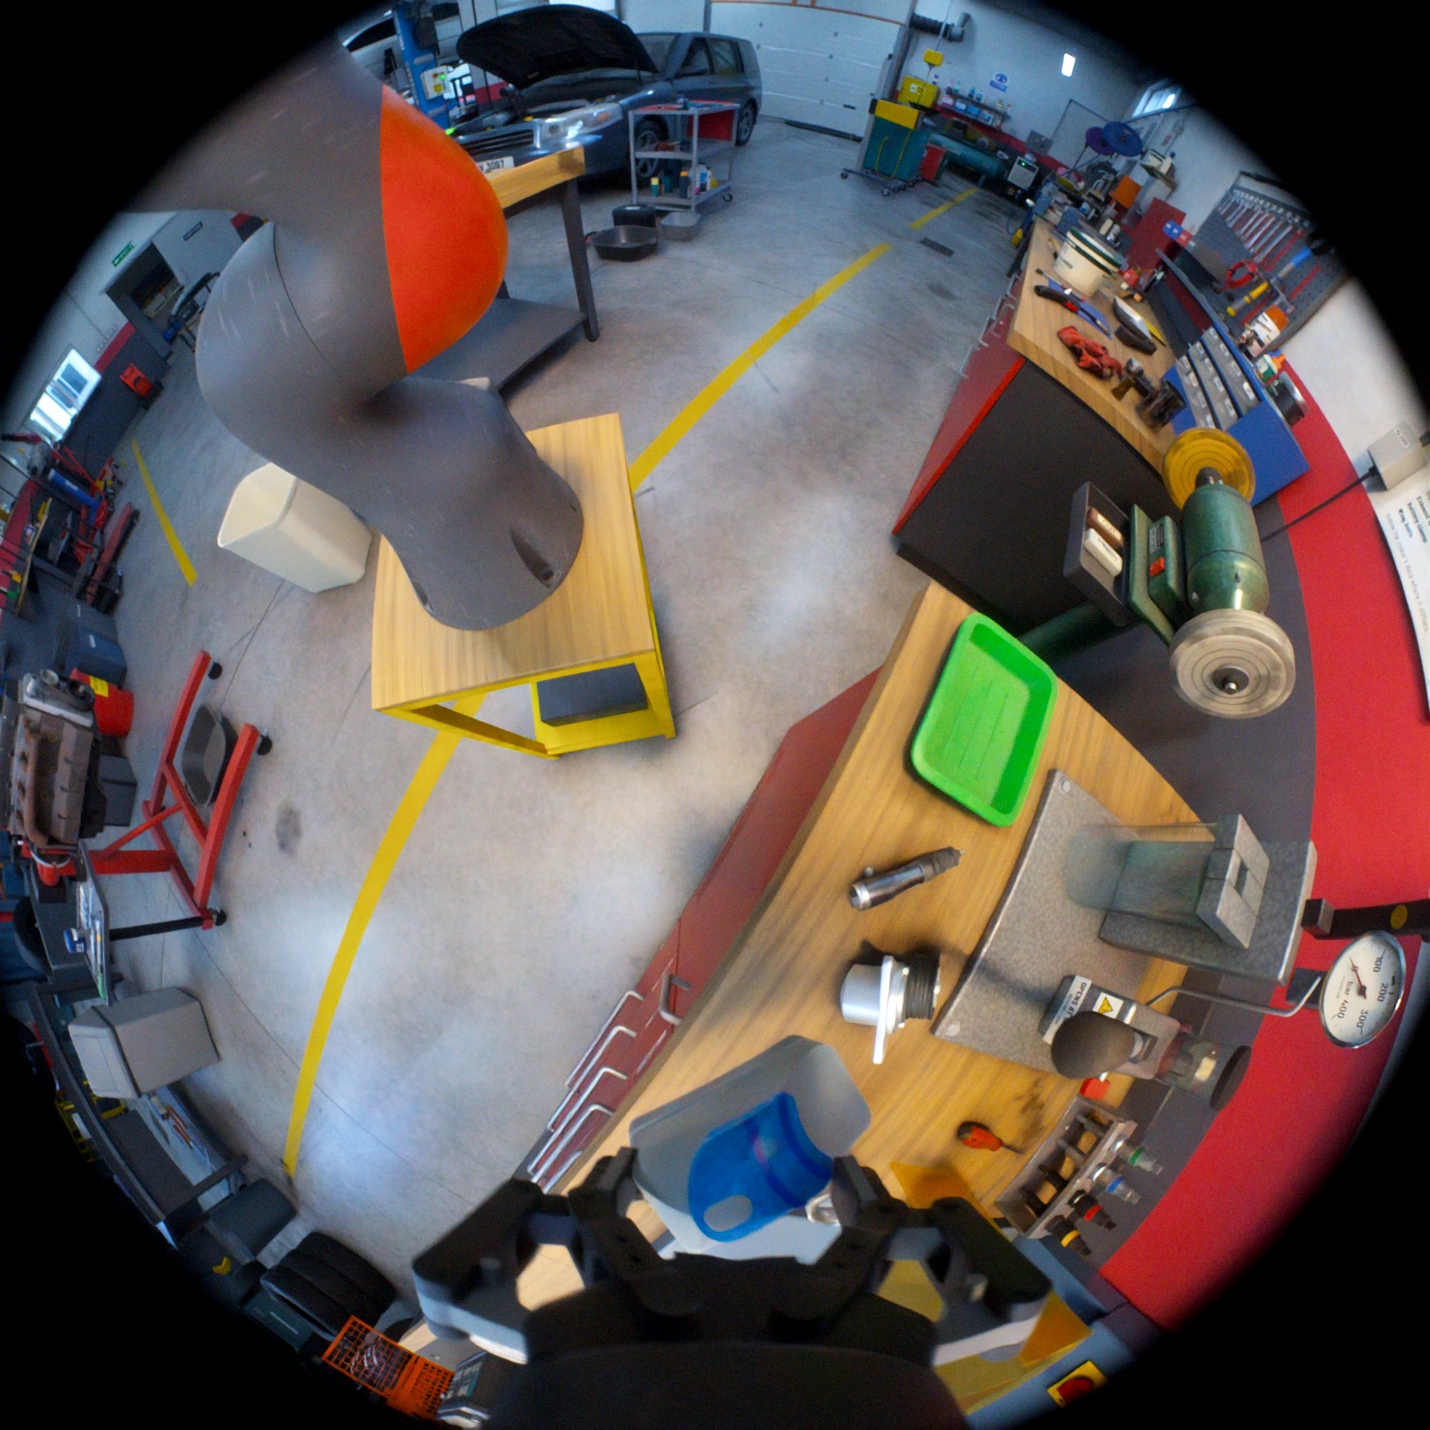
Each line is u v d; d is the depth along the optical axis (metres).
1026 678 0.383
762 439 1.488
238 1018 0.918
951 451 0.924
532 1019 1.086
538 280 1.696
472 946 1.117
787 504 1.435
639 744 1.260
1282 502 0.346
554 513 0.441
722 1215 0.083
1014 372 0.633
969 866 0.358
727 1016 0.325
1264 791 0.338
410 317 0.160
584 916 1.160
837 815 0.362
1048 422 0.678
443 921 1.125
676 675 1.303
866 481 1.478
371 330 0.148
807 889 0.349
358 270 0.109
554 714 1.012
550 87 1.145
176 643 1.205
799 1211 0.263
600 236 1.672
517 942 1.131
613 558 0.501
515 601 0.457
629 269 1.727
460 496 0.318
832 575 1.392
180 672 1.183
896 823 0.363
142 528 1.319
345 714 1.220
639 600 0.492
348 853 1.135
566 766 1.237
